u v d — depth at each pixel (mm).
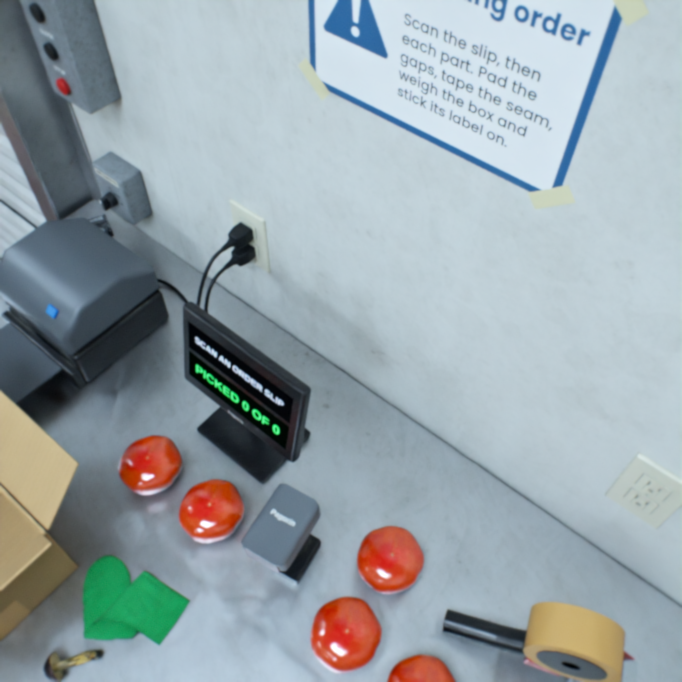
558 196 617
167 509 973
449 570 925
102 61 974
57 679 822
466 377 904
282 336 1156
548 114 571
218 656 859
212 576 918
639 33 483
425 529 958
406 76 646
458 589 910
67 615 887
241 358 876
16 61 1092
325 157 804
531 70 556
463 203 703
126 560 930
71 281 1018
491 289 760
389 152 727
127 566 925
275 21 715
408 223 781
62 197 1306
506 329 787
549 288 700
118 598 887
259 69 782
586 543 949
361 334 1015
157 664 853
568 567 929
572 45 520
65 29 903
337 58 689
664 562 875
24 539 942
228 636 873
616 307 657
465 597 904
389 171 746
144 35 891
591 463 843
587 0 492
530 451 916
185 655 860
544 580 918
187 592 905
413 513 972
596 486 867
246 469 999
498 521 966
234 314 1184
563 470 893
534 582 916
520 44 548
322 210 877
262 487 994
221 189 1015
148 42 895
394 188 759
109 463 1015
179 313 1184
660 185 546
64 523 960
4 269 1057
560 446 863
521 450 929
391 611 893
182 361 1124
